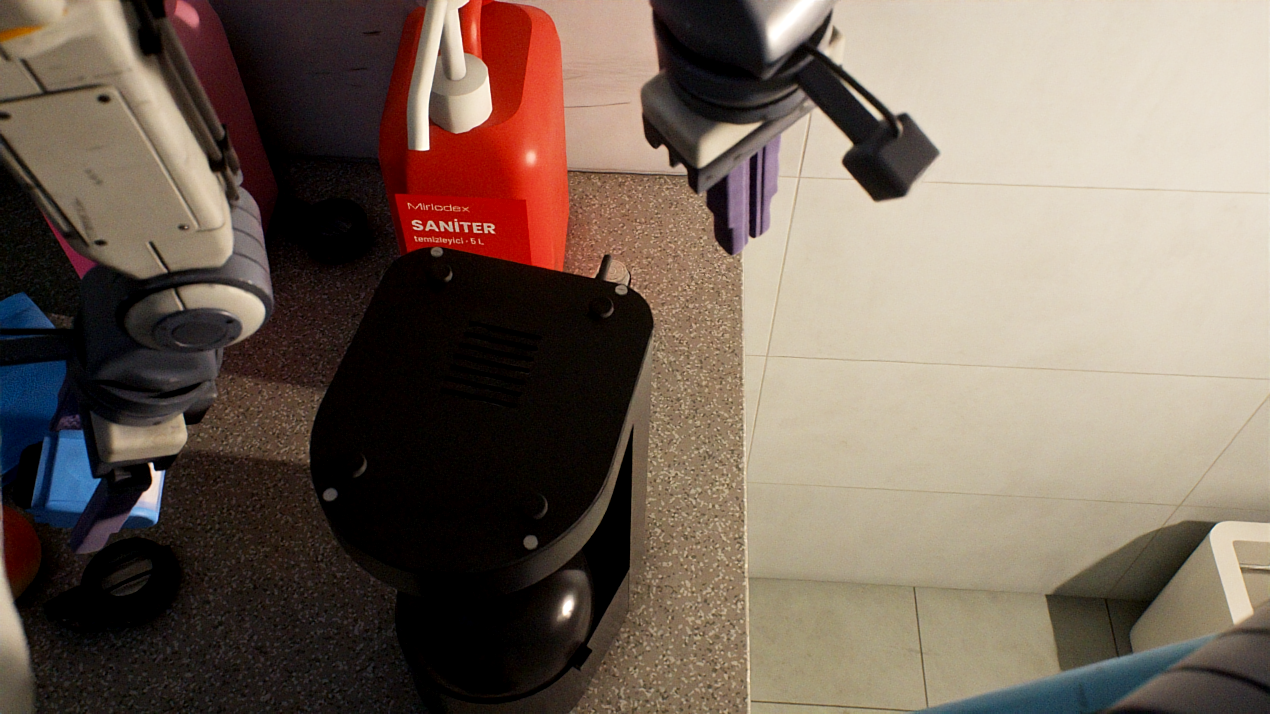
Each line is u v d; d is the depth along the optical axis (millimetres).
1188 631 1631
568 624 761
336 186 1143
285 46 1058
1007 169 1134
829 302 1310
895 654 1811
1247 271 1236
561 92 980
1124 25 996
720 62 431
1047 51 1021
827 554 1804
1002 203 1172
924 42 1018
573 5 1005
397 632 794
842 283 1283
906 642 1823
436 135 854
